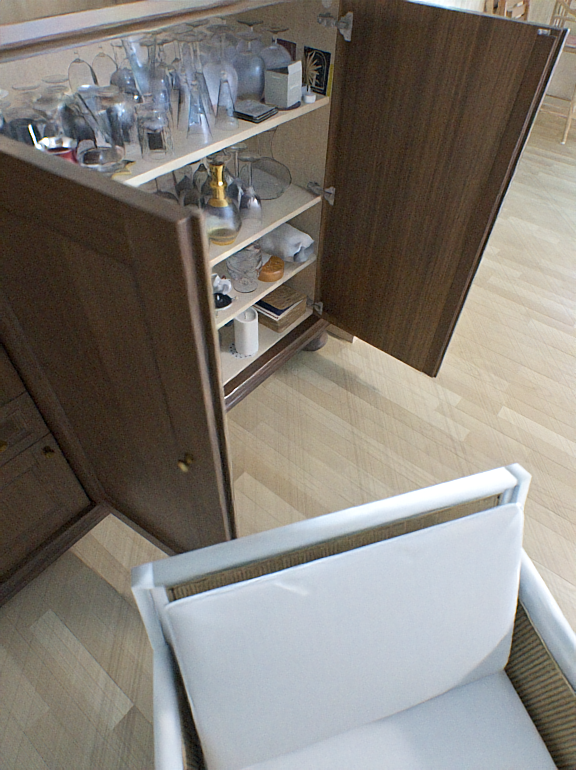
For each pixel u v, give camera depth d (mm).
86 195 495
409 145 1367
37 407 1129
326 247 1790
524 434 1848
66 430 1129
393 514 737
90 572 1444
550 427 1875
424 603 715
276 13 1410
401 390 1979
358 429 1837
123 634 1334
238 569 716
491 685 886
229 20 1520
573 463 1766
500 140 1210
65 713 1208
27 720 1196
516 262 2642
